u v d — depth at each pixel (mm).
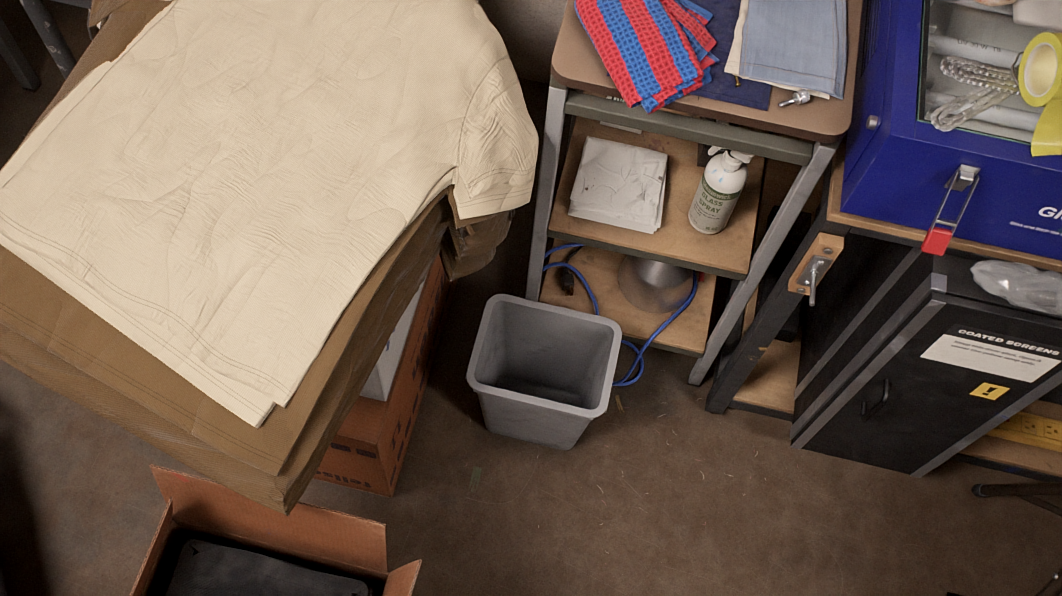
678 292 1918
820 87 1275
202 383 1198
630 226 1642
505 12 2251
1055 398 1643
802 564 1924
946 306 1333
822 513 1973
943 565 1937
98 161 1244
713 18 1333
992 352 1411
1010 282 1342
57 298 1220
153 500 1920
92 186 1228
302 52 1318
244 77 1300
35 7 1895
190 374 1200
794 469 2012
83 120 1267
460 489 1960
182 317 1197
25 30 2436
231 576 1439
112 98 1284
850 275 1758
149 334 1205
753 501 1977
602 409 1712
